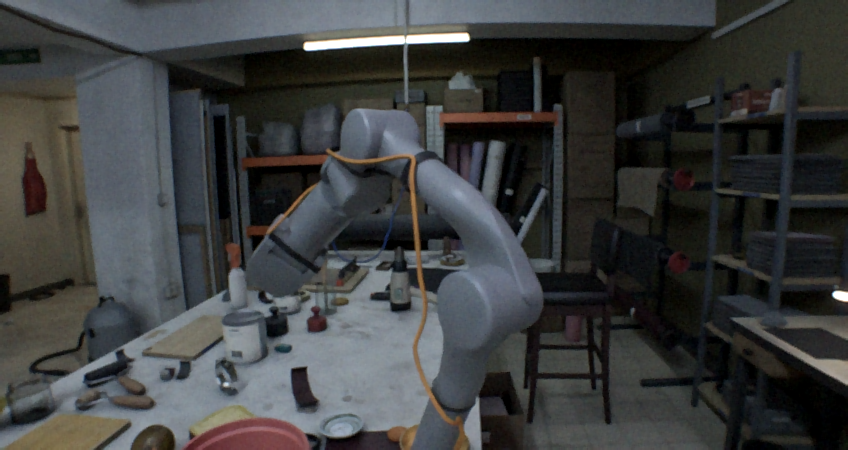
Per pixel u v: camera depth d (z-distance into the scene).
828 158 1.610
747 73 2.217
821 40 1.721
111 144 2.947
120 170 2.968
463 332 0.344
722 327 2.023
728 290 2.386
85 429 0.797
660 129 2.434
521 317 0.348
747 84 2.199
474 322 0.333
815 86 1.757
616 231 2.003
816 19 1.743
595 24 2.590
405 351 1.255
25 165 4.428
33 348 3.095
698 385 2.210
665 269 3.341
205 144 3.368
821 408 1.691
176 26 2.785
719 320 2.051
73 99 4.601
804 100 1.821
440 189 0.380
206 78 3.859
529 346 2.533
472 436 0.832
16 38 2.718
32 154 4.476
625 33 2.747
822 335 1.375
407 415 0.916
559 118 3.601
